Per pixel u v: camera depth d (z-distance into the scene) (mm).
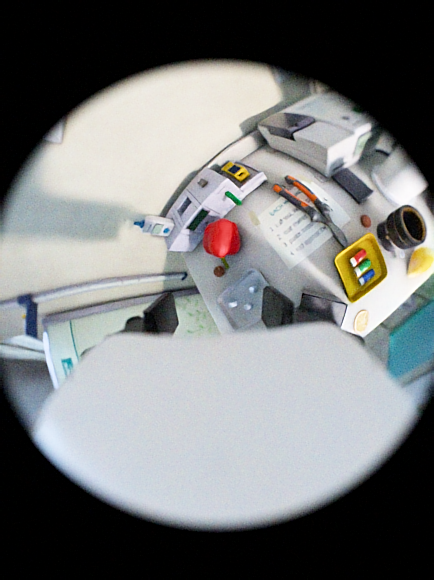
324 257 161
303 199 153
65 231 93
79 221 121
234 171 170
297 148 65
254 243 245
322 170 75
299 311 62
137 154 84
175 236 268
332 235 138
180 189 276
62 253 125
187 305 995
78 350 270
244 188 199
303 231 176
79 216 109
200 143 126
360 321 114
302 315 53
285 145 79
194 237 298
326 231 145
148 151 93
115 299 599
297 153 82
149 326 64
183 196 237
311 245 173
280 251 215
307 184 130
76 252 185
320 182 106
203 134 95
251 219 236
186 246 316
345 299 142
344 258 130
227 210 252
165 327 81
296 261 199
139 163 115
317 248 167
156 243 452
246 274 253
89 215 139
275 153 131
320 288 176
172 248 294
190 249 336
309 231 168
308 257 182
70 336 256
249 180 178
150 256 500
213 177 177
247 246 256
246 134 103
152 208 291
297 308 62
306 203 152
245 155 179
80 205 87
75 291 272
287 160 125
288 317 64
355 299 115
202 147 143
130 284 552
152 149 93
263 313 102
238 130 88
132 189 181
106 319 504
